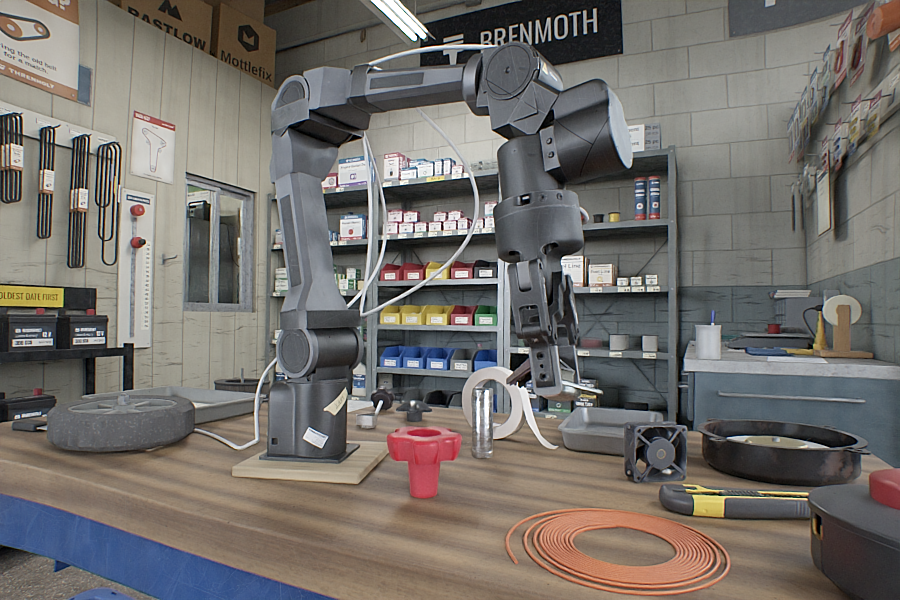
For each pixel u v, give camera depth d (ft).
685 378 10.018
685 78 10.092
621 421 2.763
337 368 2.049
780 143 9.369
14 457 2.035
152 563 1.764
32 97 8.004
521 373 1.674
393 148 12.903
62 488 1.827
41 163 7.965
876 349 5.625
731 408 5.375
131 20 9.422
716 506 1.492
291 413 1.997
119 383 9.362
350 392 11.778
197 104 10.834
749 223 9.590
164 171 10.152
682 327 10.059
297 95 1.975
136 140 9.592
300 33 14.240
